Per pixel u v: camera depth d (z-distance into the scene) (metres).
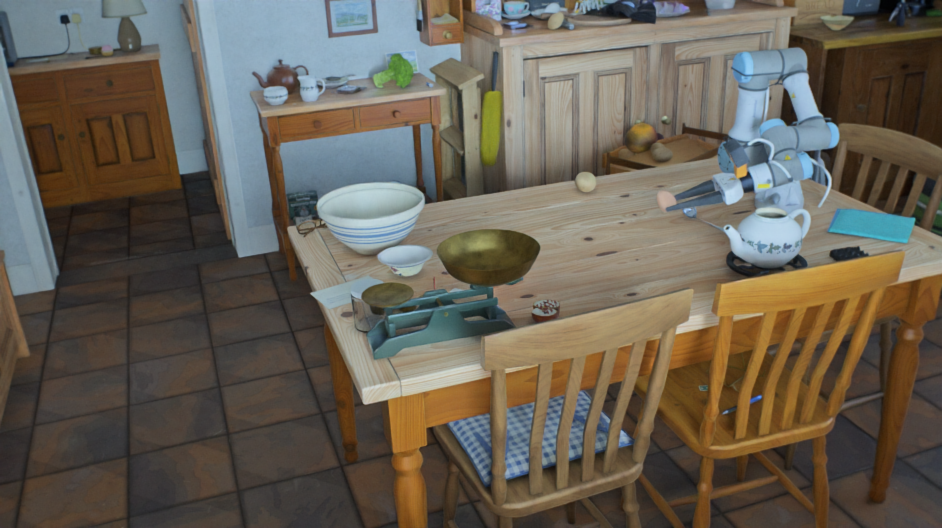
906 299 2.116
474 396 1.785
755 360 1.805
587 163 3.953
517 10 3.991
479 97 3.798
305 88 3.617
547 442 1.903
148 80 4.841
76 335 3.494
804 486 2.467
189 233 4.467
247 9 3.746
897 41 4.119
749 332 1.978
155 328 3.522
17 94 4.642
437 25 3.888
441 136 4.114
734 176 2.081
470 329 1.747
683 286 1.954
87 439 2.827
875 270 1.747
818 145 2.098
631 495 1.921
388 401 1.690
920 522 2.310
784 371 2.189
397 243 2.180
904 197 4.507
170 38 5.074
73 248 4.349
